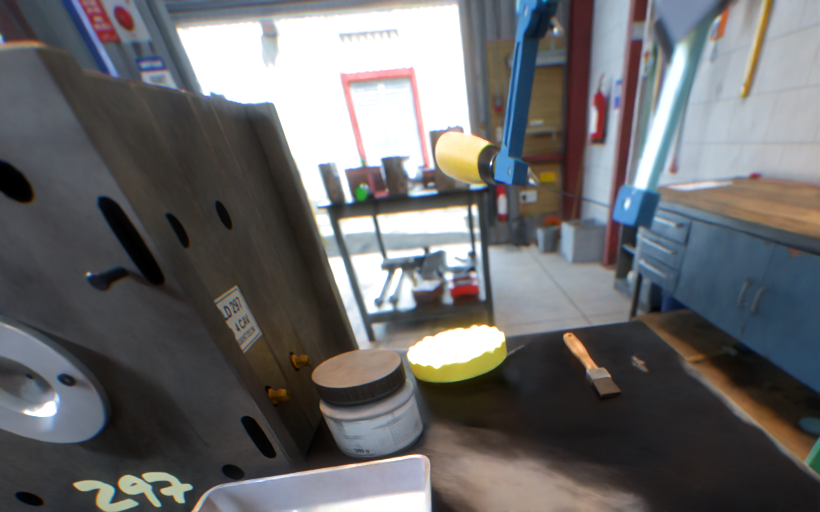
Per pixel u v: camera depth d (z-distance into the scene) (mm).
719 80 2393
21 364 265
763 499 337
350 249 6134
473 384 536
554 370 550
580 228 4233
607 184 4250
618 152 3536
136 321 254
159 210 233
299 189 461
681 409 452
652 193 172
